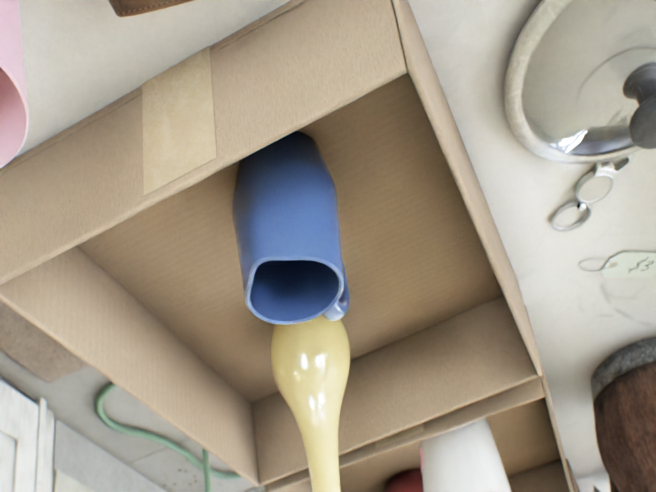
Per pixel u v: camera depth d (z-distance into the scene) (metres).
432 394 0.710
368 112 0.529
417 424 0.738
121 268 0.605
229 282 0.640
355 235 0.622
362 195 0.588
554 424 0.755
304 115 0.422
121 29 0.459
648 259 0.722
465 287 0.699
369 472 0.958
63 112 0.496
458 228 0.636
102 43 0.464
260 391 0.775
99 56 0.470
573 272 0.722
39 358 2.092
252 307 0.506
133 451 2.589
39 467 2.175
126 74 0.483
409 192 0.594
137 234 0.580
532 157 0.598
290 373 0.638
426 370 0.721
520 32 0.508
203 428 0.679
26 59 0.464
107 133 0.486
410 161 0.570
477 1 0.485
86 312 0.565
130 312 0.621
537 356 0.676
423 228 0.629
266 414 0.775
